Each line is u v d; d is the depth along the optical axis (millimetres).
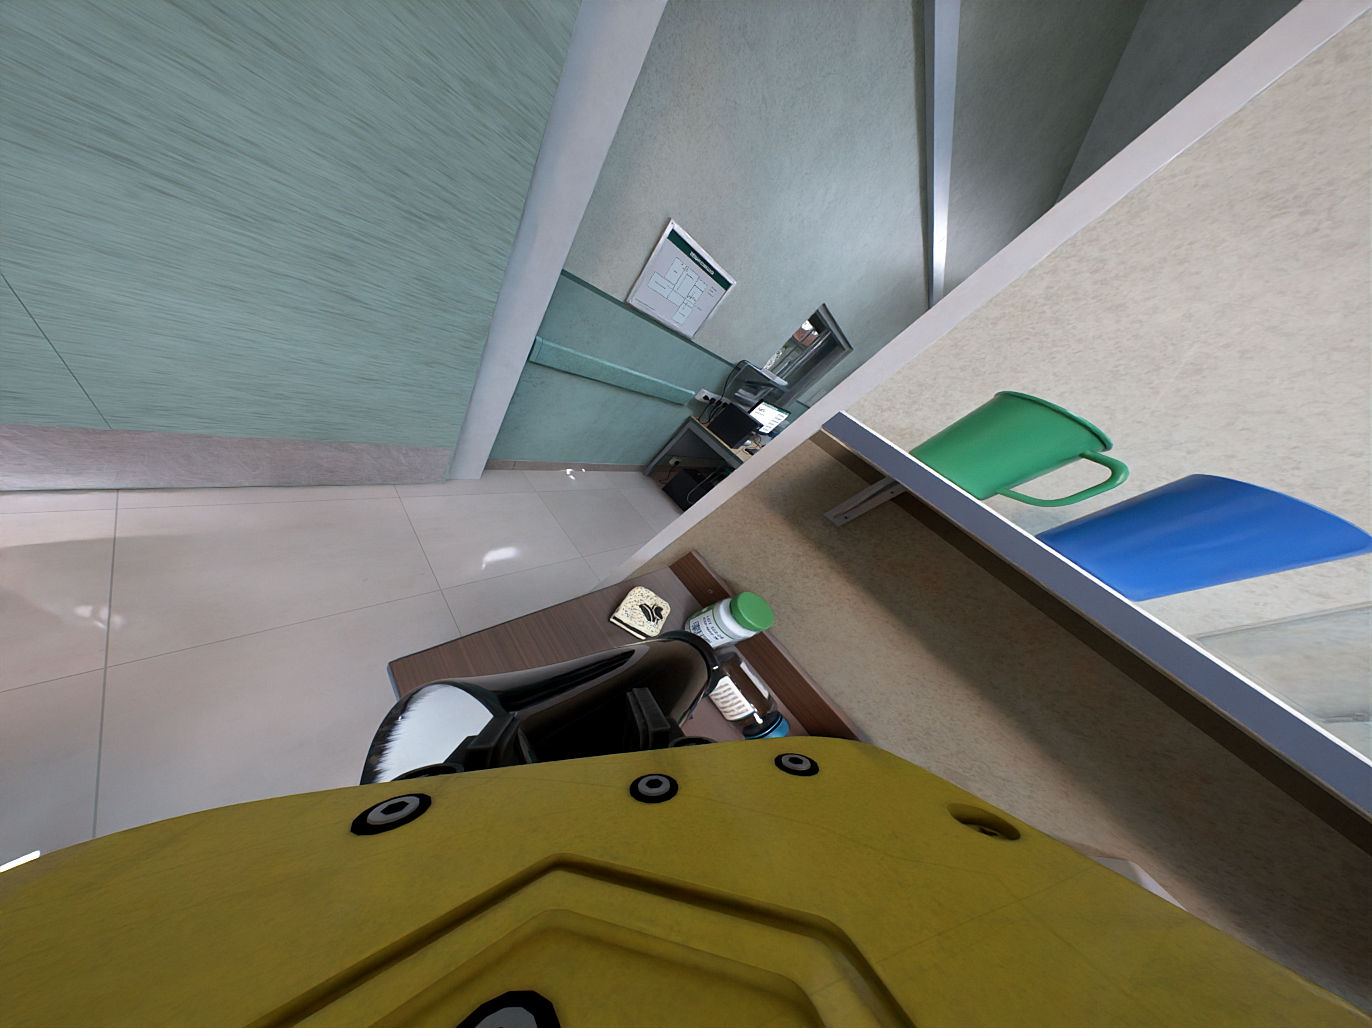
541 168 762
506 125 658
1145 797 311
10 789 545
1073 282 290
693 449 2621
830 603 473
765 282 1501
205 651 765
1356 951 255
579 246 1015
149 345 693
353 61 525
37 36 414
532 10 560
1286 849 267
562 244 917
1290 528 169
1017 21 1036
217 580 869
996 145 1431
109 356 680
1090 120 1564
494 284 894
